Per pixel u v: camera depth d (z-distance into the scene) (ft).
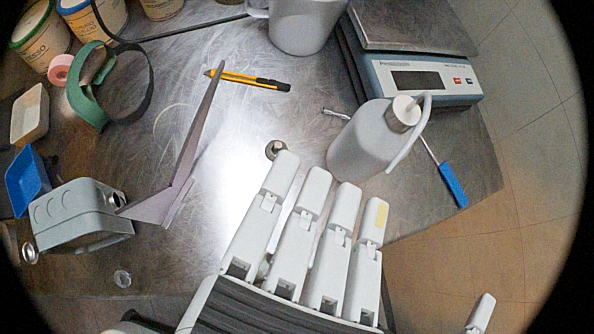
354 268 0.407
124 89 1.280
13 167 0.913
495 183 1.384
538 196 1.139
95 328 2.928
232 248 0.338
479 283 1.706
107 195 0.882
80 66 1.024
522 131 1.250
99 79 1.270
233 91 1.348
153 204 0.919
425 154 1.372
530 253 1.172
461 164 1.387
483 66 1.485
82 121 1.190
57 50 1.186
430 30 1.268
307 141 1.310
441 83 1.256
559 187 0.952
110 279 0.968
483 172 1.395
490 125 1.546
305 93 1.392
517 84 1.216
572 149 0.835
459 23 1.360
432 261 2.447
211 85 0.947
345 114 1.360
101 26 1.124
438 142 1.410
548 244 1.010
